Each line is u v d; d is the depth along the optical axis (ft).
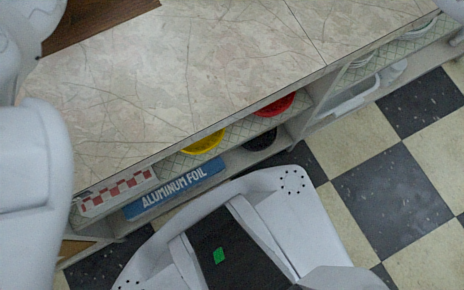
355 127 4.395
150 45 1.852
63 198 0.765
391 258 3.994
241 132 2.848
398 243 4.038
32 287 0.760
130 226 3.628
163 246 2.963
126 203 2.697
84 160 1.686
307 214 2.875
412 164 4.283
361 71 3.008
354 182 4.213
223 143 2.821
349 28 1.899
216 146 2.814
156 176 2.624
